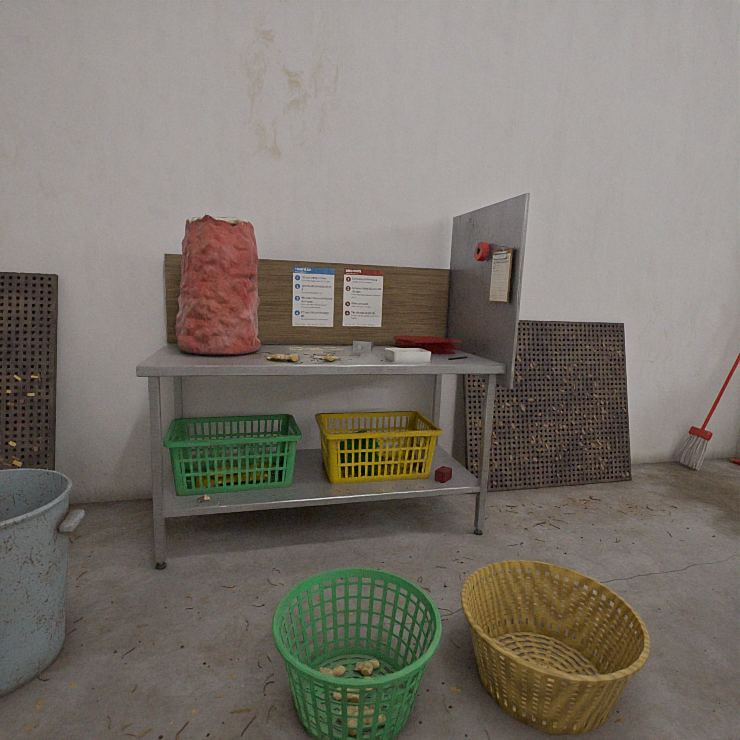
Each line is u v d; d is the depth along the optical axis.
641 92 2.745
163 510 1.781
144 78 2.092
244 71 2.191
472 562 1.948
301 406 2.532
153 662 1.369
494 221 2.126
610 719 1.244
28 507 1.474
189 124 2.169
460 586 1.785
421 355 1.990
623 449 2.898
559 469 2.771
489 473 2.649
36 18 1.957
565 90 2.620
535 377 2.763
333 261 2.446
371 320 2.506
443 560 1.954
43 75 1.996
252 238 1.980
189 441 1.843
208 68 2.150
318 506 2.392
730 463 3.299
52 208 2.085
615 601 1.410
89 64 2.031
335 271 2.413
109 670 1.335
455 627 1.564
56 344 2.110
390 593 1.726
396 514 2.340
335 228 2.420
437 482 2.150
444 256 2.600
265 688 1.296
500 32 2.471
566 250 2.792
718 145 2.947
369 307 2.491
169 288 2.223
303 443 2.570
